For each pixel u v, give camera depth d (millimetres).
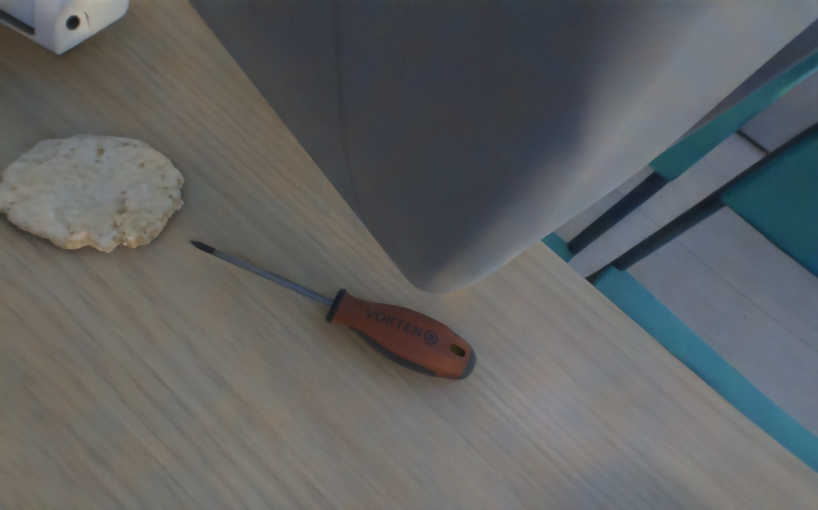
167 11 301
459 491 225
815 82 1580
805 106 1625
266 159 275
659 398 280
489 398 250
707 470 268
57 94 255
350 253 264
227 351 222
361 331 228
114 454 193
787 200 524
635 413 271
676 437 272
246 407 214
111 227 222
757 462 280
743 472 275
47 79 258
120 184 232
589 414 262
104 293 218
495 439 241
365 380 235
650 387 282
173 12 302
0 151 234
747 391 674
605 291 689
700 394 290
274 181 270
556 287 295
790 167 511
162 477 194
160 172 242
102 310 215
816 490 283
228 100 285
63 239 216
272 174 272
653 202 1481
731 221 1546
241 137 276
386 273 265
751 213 547
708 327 1317
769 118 1695
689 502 257
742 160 1711
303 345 234
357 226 273
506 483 233
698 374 670
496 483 232
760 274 1472
